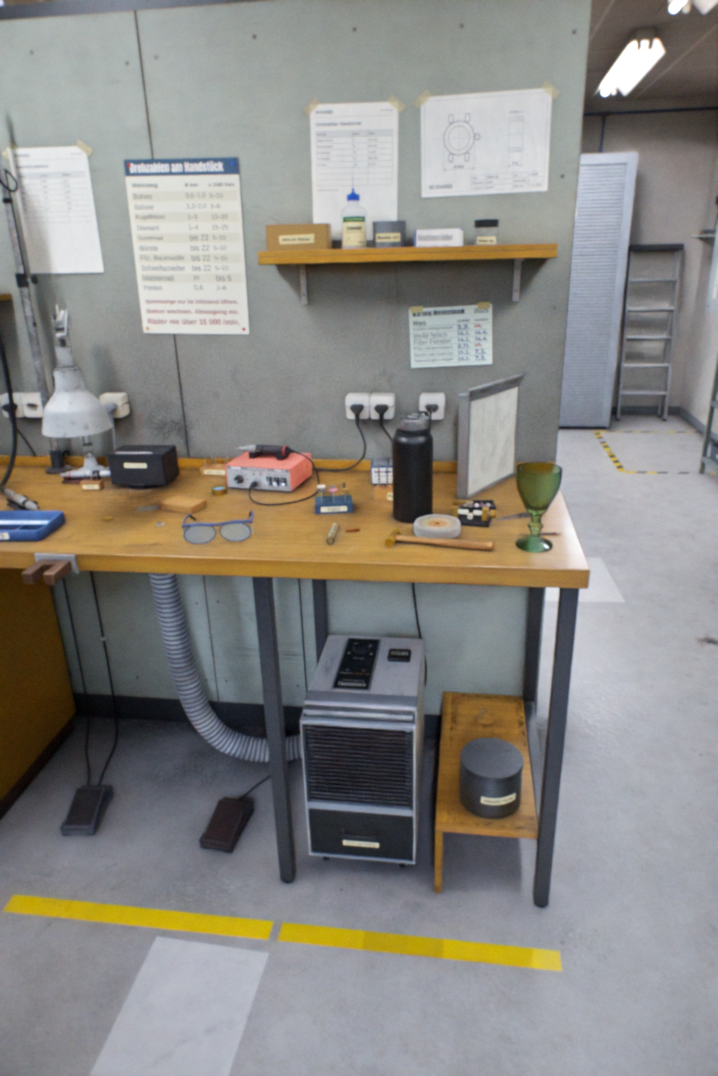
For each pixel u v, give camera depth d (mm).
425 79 1649
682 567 3522
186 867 1884
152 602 2290
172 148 1778
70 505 1782
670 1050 1428
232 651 2318
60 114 1784
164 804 2101
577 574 1363
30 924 1735
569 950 1635
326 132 1717
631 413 6648
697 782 2129
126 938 1693
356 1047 1449
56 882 1850
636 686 2594
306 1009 1524
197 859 1908
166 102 1741
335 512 1676
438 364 1884
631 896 1765
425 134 1690
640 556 3657
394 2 1602
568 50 1592
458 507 1594
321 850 1821
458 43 1615
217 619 2280
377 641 1957
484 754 1753
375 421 1968
